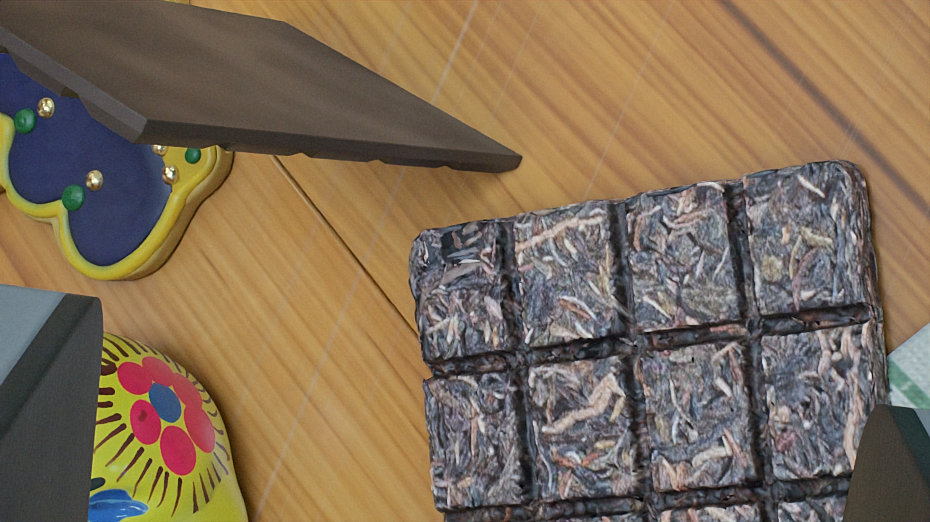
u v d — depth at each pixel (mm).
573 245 404
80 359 108
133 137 321
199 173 455
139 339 474
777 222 380
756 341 386
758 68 393
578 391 403
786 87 390
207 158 454
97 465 420
